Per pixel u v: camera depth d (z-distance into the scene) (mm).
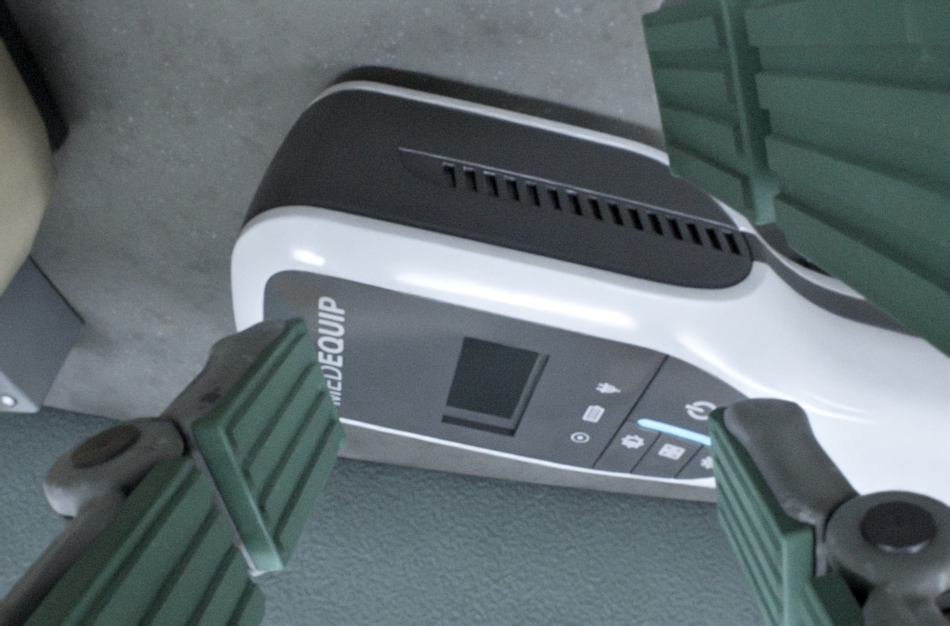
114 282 221
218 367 81
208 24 146
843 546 63
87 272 219
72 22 148
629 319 118
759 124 54
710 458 141
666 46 69
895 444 127
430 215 120
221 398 73
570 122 154
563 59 142
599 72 144
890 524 63
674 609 257
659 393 130
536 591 262
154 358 254
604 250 121
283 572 263
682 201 134
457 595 260
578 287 117
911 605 56
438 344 129
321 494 286
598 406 136
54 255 215
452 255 116
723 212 134
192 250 204
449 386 139
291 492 81
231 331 233
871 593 58
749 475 80
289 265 119
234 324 230
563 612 256
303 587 260
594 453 150
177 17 145
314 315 128
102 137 174
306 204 118
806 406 124
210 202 188
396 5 138
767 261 127
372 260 117
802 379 124
